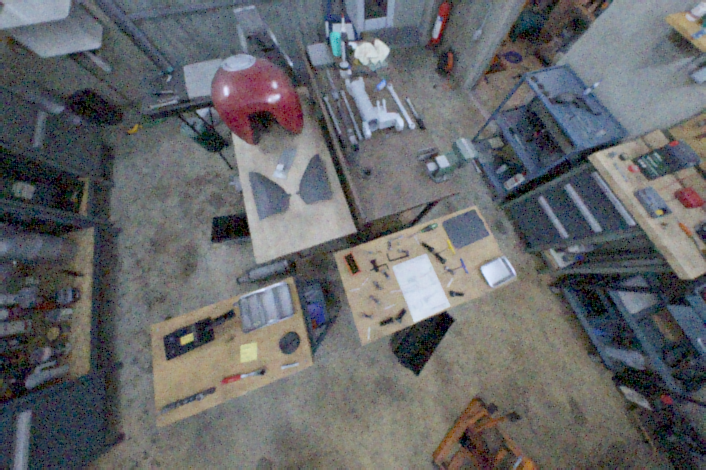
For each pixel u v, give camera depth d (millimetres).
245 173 1061
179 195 1806
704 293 958
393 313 809
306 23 1963
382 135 1054
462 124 2250
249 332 742
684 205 1022
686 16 873
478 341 1577
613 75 1197
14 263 1166
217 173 1894
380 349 1522
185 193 1815
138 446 1268
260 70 805
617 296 1238
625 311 1222
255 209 1003
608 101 1254
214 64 1305
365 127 968
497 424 1329
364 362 1490
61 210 1504
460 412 1427
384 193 950
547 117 1615
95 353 1285
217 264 1642
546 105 1254
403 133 1066
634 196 1028
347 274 846
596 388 1521
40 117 1412
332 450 1322
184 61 1912
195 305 1540
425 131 1078
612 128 1222
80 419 1119
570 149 1536
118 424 1295
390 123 1029
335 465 1300
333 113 1080
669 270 996
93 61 1574
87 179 1606
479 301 1671
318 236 979
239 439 1311
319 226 995
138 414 1318
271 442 1317
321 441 1334
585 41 1262
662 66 1022
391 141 1045
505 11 1671
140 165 1875
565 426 1435
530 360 1556
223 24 1769
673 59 984
